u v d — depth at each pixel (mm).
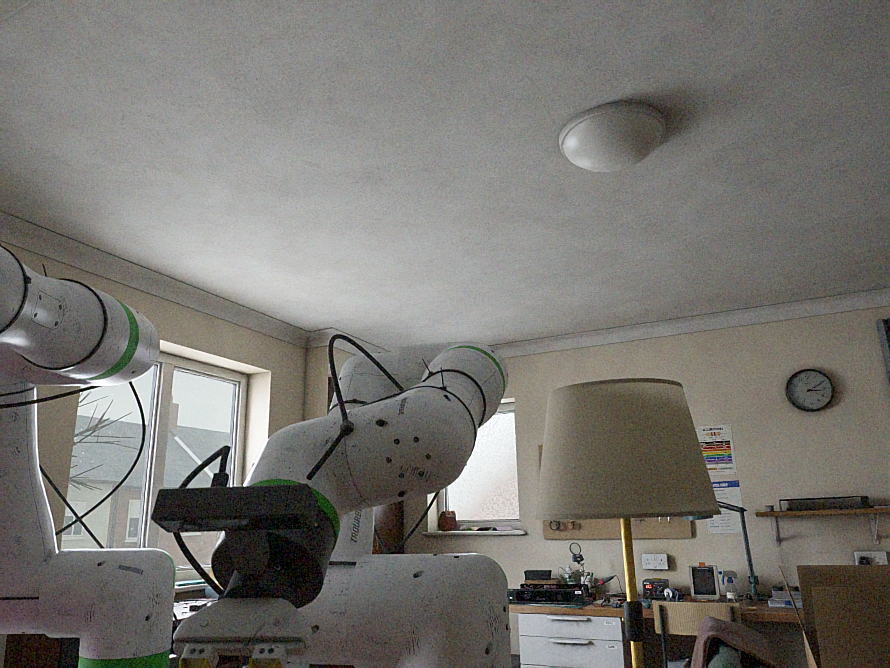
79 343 746
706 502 1058
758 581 3378
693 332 3944
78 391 932
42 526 961
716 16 1505
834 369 3542
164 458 3211
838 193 2382
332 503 587
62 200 2306
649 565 3700
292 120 1882
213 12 1462
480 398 812
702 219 2587
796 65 1677
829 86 1763
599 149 1923
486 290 3366
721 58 1651
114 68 1634
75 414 2621
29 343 679
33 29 1487
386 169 2166
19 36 1506
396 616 701
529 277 3193
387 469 595
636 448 1060
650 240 2782
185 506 478
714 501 1087
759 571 3473
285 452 611
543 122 1921
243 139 1969
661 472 1044
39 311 650
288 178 2207
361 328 3994
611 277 3216
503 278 3199
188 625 485
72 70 1634
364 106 1826
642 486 1032
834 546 3341
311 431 630
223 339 3465
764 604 3137
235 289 3264
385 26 1524
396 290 3335
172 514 475
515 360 4442
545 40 1581
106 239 2642
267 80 1703
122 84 1697
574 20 1516
